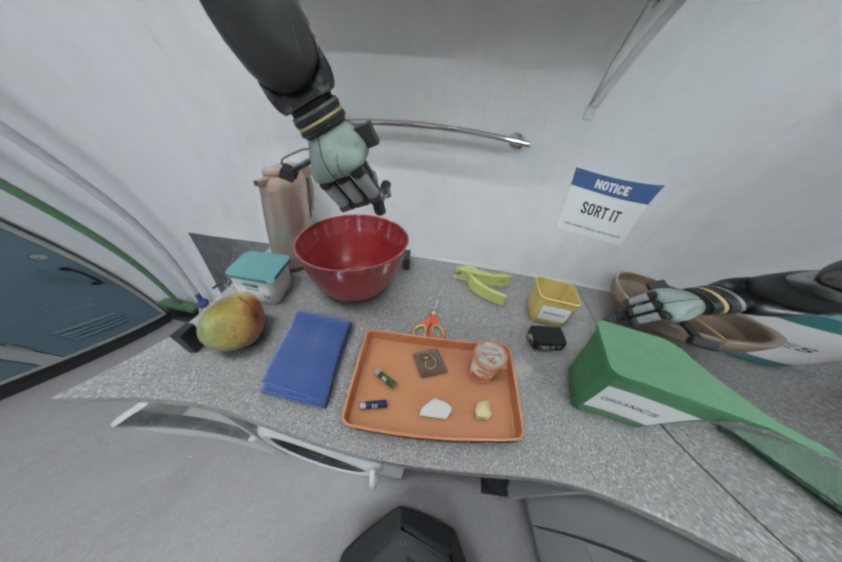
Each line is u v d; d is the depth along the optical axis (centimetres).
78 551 78.2
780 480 36.4
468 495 88.9
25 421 103.7
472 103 50.9
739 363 54.2
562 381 45.8
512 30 41.4
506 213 68.1
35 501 86.7
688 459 35.4
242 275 50.4
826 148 49.7
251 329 41.0
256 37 15.2
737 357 55.8
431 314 58.9
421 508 83.9
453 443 35.2
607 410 37.2
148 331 136.0
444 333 54.5
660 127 47.4
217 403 34.2
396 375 45.3
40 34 58.1
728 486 34.1
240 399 35.5
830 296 33.3
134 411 83.9
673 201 55.9
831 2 40.7
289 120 57.9
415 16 42.1
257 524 77.3
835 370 56.9
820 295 33.8
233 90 54.7
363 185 27.6
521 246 73.7
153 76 56.9
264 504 80.5
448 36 43.0
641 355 34.0
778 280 36.1
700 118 46.6
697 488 32.9
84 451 94.3
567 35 41.1
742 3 40.0
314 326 49.9
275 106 19.8
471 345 50.9
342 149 23.7
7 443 98.9
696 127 47.3
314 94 19.8
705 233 60.1
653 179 53.3
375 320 56.6
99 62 58.2
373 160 64.0
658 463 34.1
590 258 71.3
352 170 25.2
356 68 48.6
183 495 82.8
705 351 56.1
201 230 88.4
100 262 114.0
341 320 51.8
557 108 47.8
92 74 60.1
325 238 65.6
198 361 39.8
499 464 32.2
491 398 42.5
